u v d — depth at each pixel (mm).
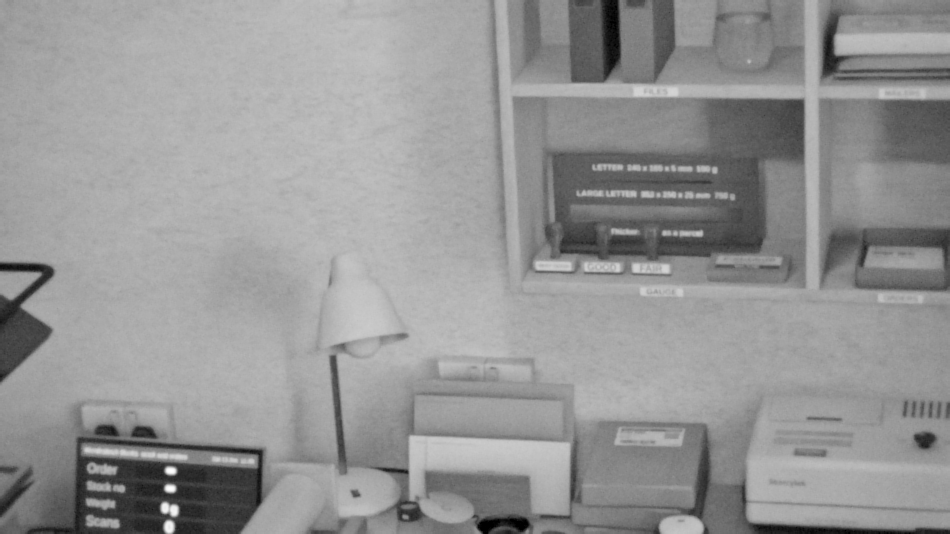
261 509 3222
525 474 3363
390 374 3531
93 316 3614
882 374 3349
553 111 3315
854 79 3004
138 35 3431
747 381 3401
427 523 3378
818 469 3124
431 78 3349
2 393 3702
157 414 3610
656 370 3428
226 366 3591
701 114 3267
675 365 3418
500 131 3353
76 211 3557
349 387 3555
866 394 3365
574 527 3338
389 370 3529
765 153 3265
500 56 3079
